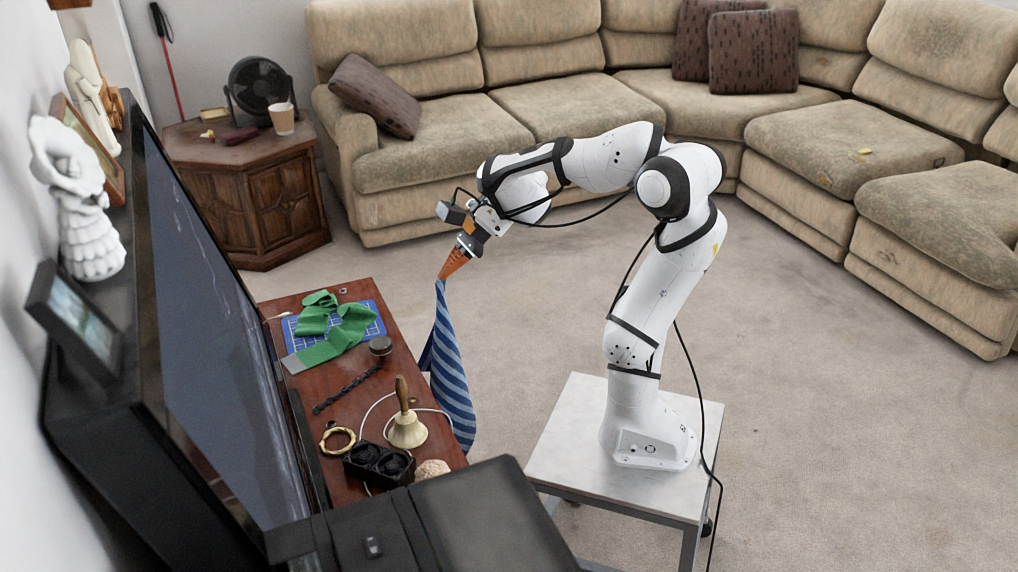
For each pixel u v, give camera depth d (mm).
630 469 1729
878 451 2395
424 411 1700
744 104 3665
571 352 2837
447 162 3326
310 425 1670
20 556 611
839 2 3648
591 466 1739
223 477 929
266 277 3309
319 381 1792
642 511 1654
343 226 3674
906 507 2211
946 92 3302
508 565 842
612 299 3118
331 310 2010
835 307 3040
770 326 2945
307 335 1926
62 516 745
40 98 1144
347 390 1759
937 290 2777
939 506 2212
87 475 774
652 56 4085
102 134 1230
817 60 3786
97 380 764
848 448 2408
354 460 1566
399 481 1487
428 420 1676
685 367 2752
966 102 3219
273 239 3339
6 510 605
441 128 3535
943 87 3323
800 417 2528
